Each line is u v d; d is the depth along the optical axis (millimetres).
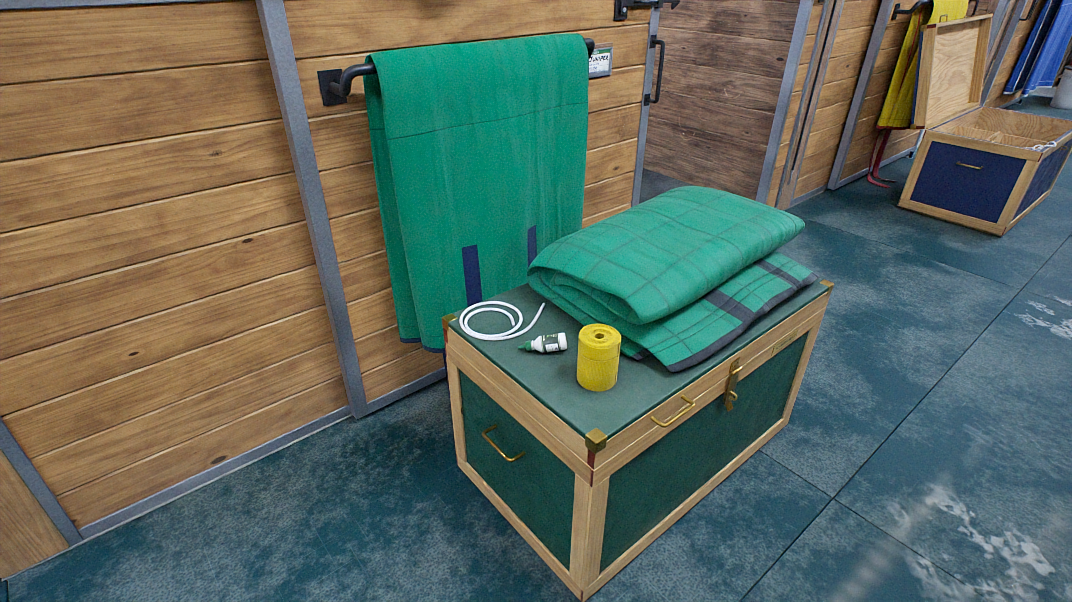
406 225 1481
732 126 3368
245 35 1250
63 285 1225
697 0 3271
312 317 1647
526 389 1166
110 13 1091
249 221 1421
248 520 1531
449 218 1527
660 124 3771
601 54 1842
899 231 3128
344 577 1393
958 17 3336
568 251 1345
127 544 1468
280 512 1553
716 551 1456
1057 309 2449
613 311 1257
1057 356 2164
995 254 2893
